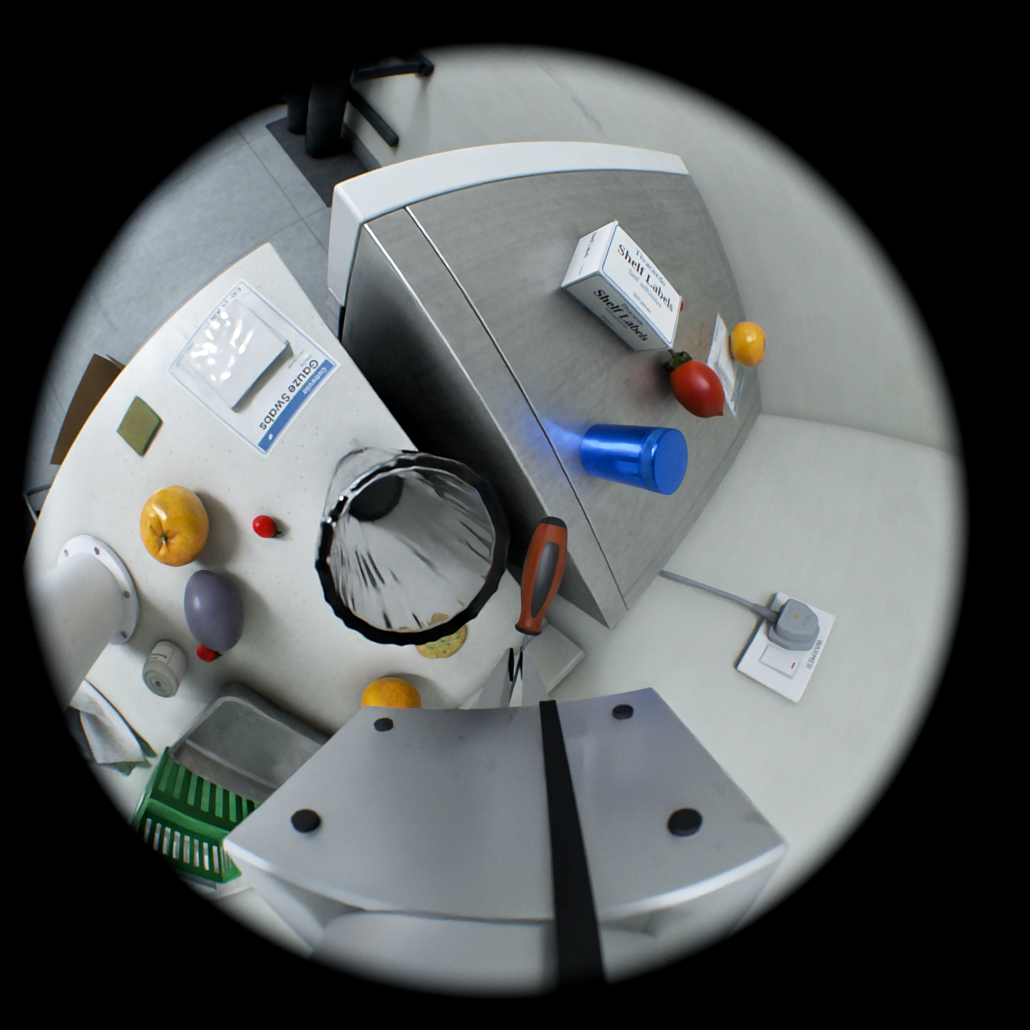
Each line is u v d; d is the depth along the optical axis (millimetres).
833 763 131
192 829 223
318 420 253
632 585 376
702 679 295
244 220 581
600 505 307
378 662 344
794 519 347
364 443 279
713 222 320
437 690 398
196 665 232
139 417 157
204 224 497
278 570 266
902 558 186
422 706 394
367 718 84
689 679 305
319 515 275
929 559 148
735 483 464
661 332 231
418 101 361
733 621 319
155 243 408
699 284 312
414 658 367
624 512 328
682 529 407
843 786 106
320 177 639
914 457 218
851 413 336
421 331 206
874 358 234
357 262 188
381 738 72
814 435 407
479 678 429
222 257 602
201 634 188
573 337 242
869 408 293
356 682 336
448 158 143
